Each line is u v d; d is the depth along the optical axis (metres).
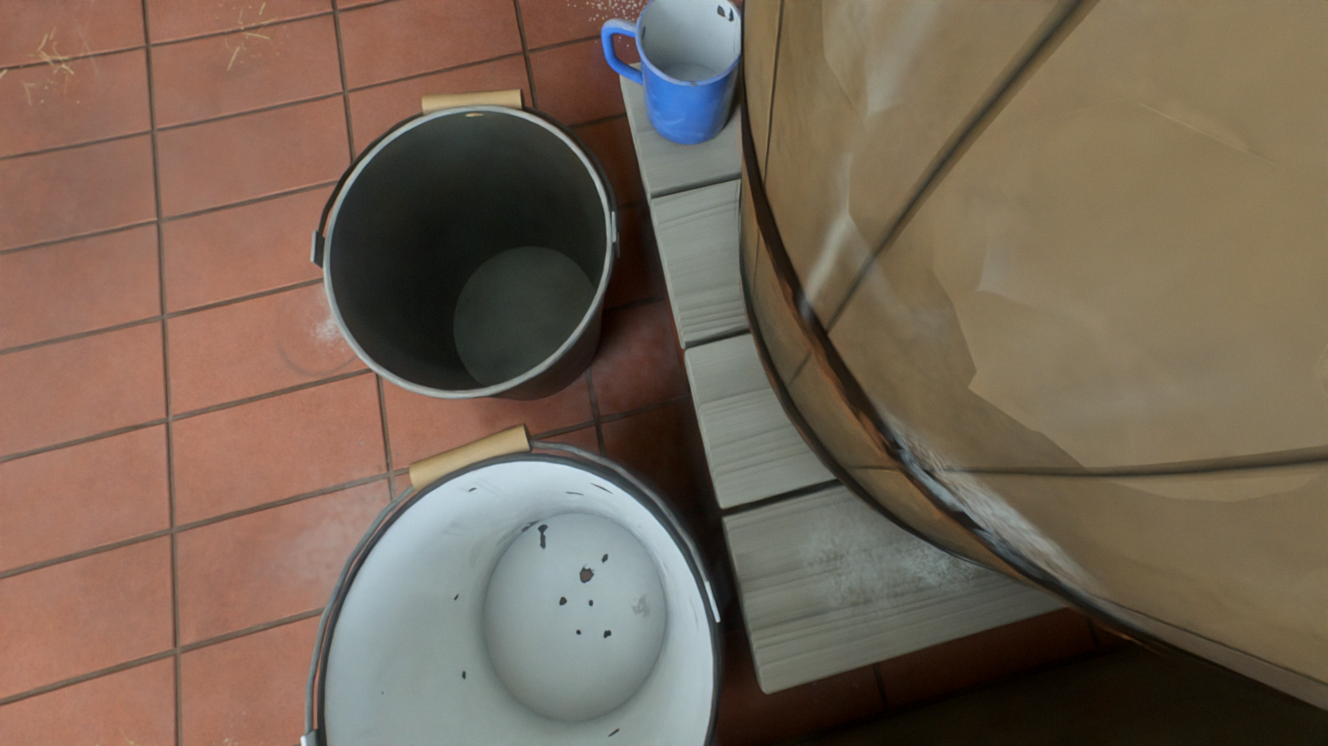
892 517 0.403
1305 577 0.106
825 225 0.193
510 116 0.558
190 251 0.768
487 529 0.598
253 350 0.741
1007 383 0.138
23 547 0.692
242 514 0.704
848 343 0.228
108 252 0.767
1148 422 0.108
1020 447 0.154
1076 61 0.086
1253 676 0.187
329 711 0.427
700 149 0.525
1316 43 0.065
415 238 0.638
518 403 0.730
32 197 0.782
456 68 0.831
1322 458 0.088
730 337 0.492
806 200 0.202
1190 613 0.155
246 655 0.669
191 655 0.669
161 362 0.738
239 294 0.756
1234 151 0.075
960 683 0.667
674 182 0.518
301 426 0.722
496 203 0.677
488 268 0.752
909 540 0.457
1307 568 0.104
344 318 0.518
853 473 0.386
